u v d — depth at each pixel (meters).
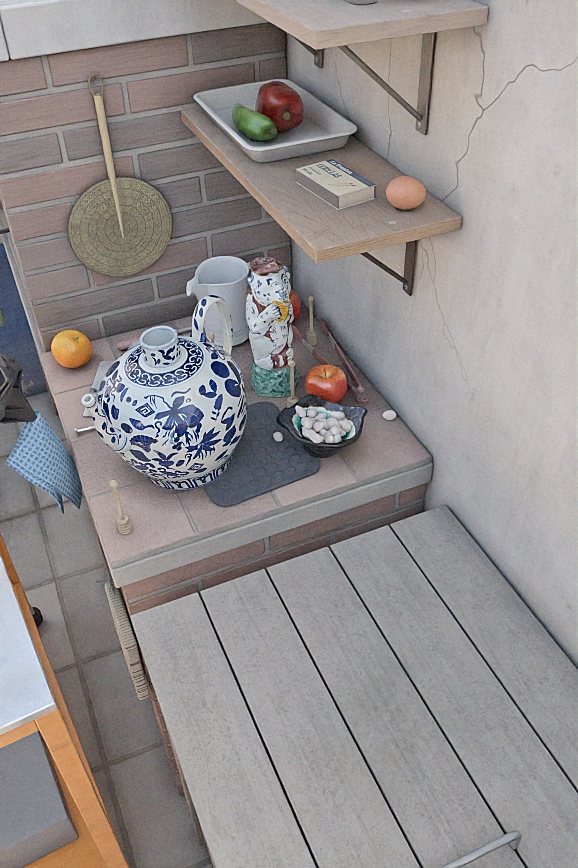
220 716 1.057
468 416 1.198
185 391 1.167
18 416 1.285
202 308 1.245
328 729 1.039
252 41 1.390
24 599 1.941
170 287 1.634
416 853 0.919
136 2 1.266
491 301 1.053
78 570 2.267
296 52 1.395
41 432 1.320
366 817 0.951
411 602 1.189
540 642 1.129
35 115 1.321
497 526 1.210
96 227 1.474
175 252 1.588
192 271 1.631
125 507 1.270
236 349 1.592
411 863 0.910
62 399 1.485
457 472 1.283
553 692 1.069
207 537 1.238
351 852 0.921
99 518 1.254
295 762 1.006
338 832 0.939
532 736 1.023
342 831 0.940
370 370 1.495
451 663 1.108
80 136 1.374
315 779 0.988
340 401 1.459
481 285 1.064
